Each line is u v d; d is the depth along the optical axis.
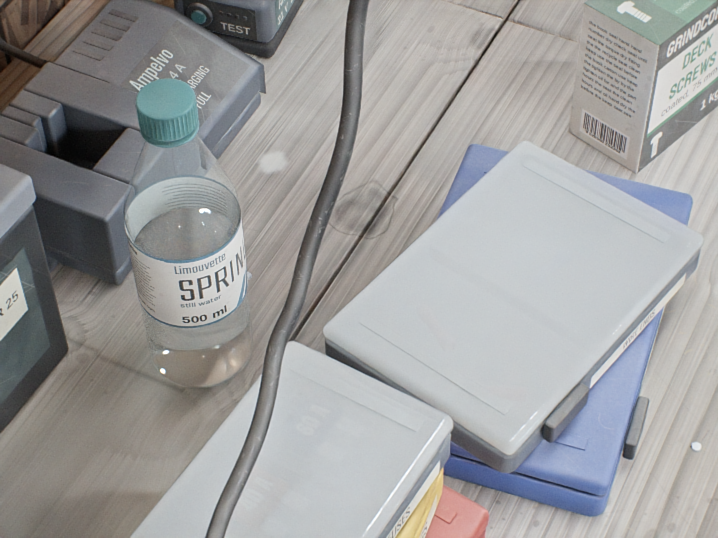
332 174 0.617
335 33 1.147
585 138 1.065
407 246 1.008
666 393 0.929
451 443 0.866
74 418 0.923
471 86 1.107
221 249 0.849
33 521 0.877
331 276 0.994
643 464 0.896
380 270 0.995
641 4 0.986
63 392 0.936
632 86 1.000
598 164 1.055
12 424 0.921
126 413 0.925
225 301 0.881
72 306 0.980
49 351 0.930
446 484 0.889
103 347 0.958
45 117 1.002
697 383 0.933
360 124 1.083
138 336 0.963
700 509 0.876
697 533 0.865
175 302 0.869
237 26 1.113
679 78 1.012
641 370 0.898
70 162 1.044
